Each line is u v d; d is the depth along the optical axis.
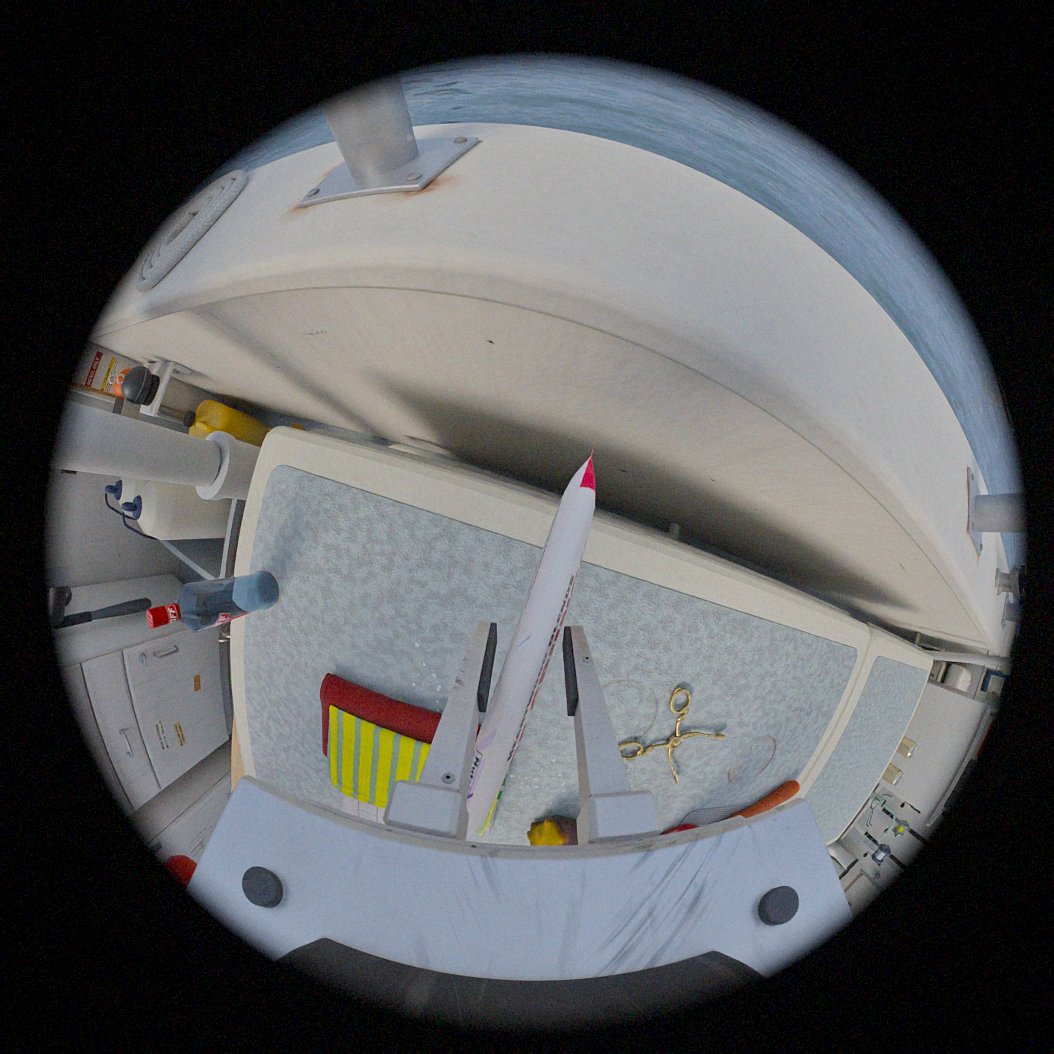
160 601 0.593
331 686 0.251
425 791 0.050
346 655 0.270
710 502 0.483
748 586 0.287
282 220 0.099
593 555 0.278
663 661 0.284
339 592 0.268
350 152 0.070
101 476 0.346
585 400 0.299
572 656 0.096
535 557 0.275
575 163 0.108
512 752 0.089
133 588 0.517
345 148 0.065
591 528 0.278
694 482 0.421
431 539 0.271
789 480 0.275
